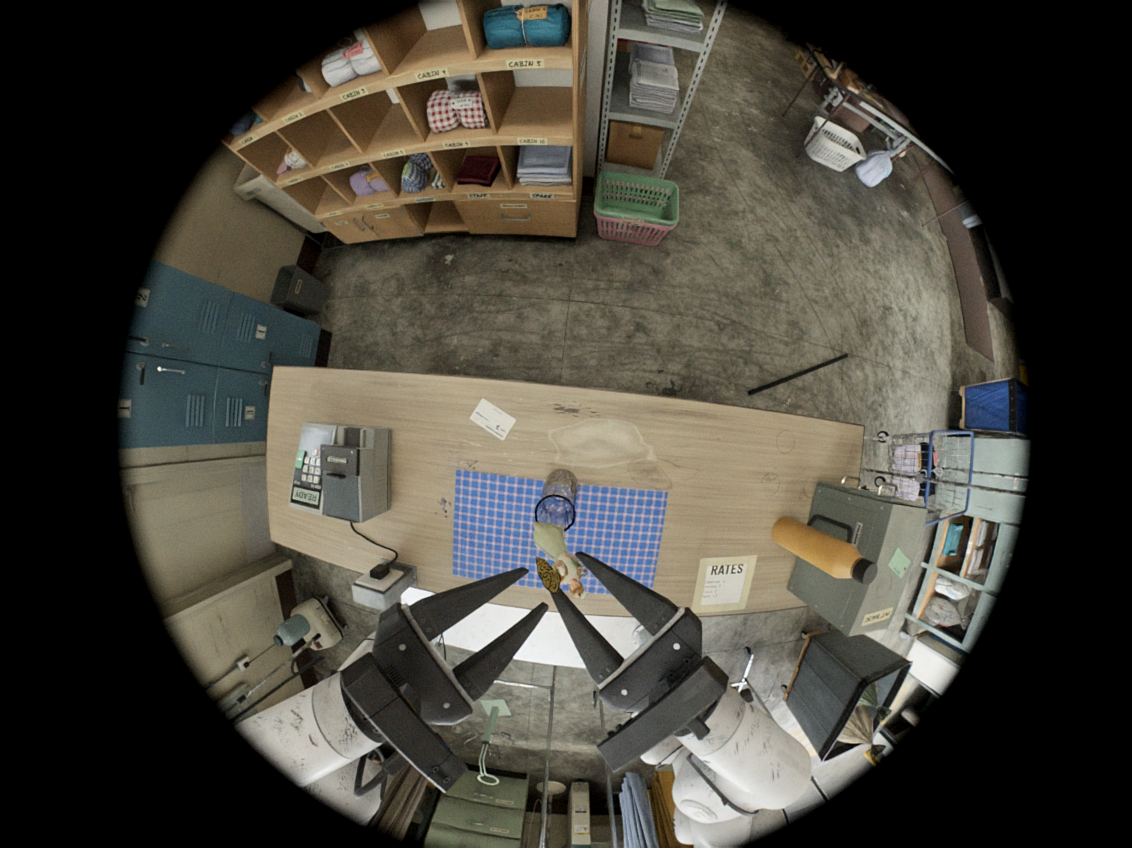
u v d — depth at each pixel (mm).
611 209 1486
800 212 1526
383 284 1526
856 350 1526
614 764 135
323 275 1526
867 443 1526
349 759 106
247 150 573
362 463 502
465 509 605
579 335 1526
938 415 1526
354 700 104
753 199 1526
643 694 197
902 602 1526
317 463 506
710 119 1526
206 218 674
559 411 606
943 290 1526
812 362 1526
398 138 793
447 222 1418
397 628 177
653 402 606
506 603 606
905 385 1526
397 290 1526
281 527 606
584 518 605
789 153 1526
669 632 213
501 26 398
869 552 405
